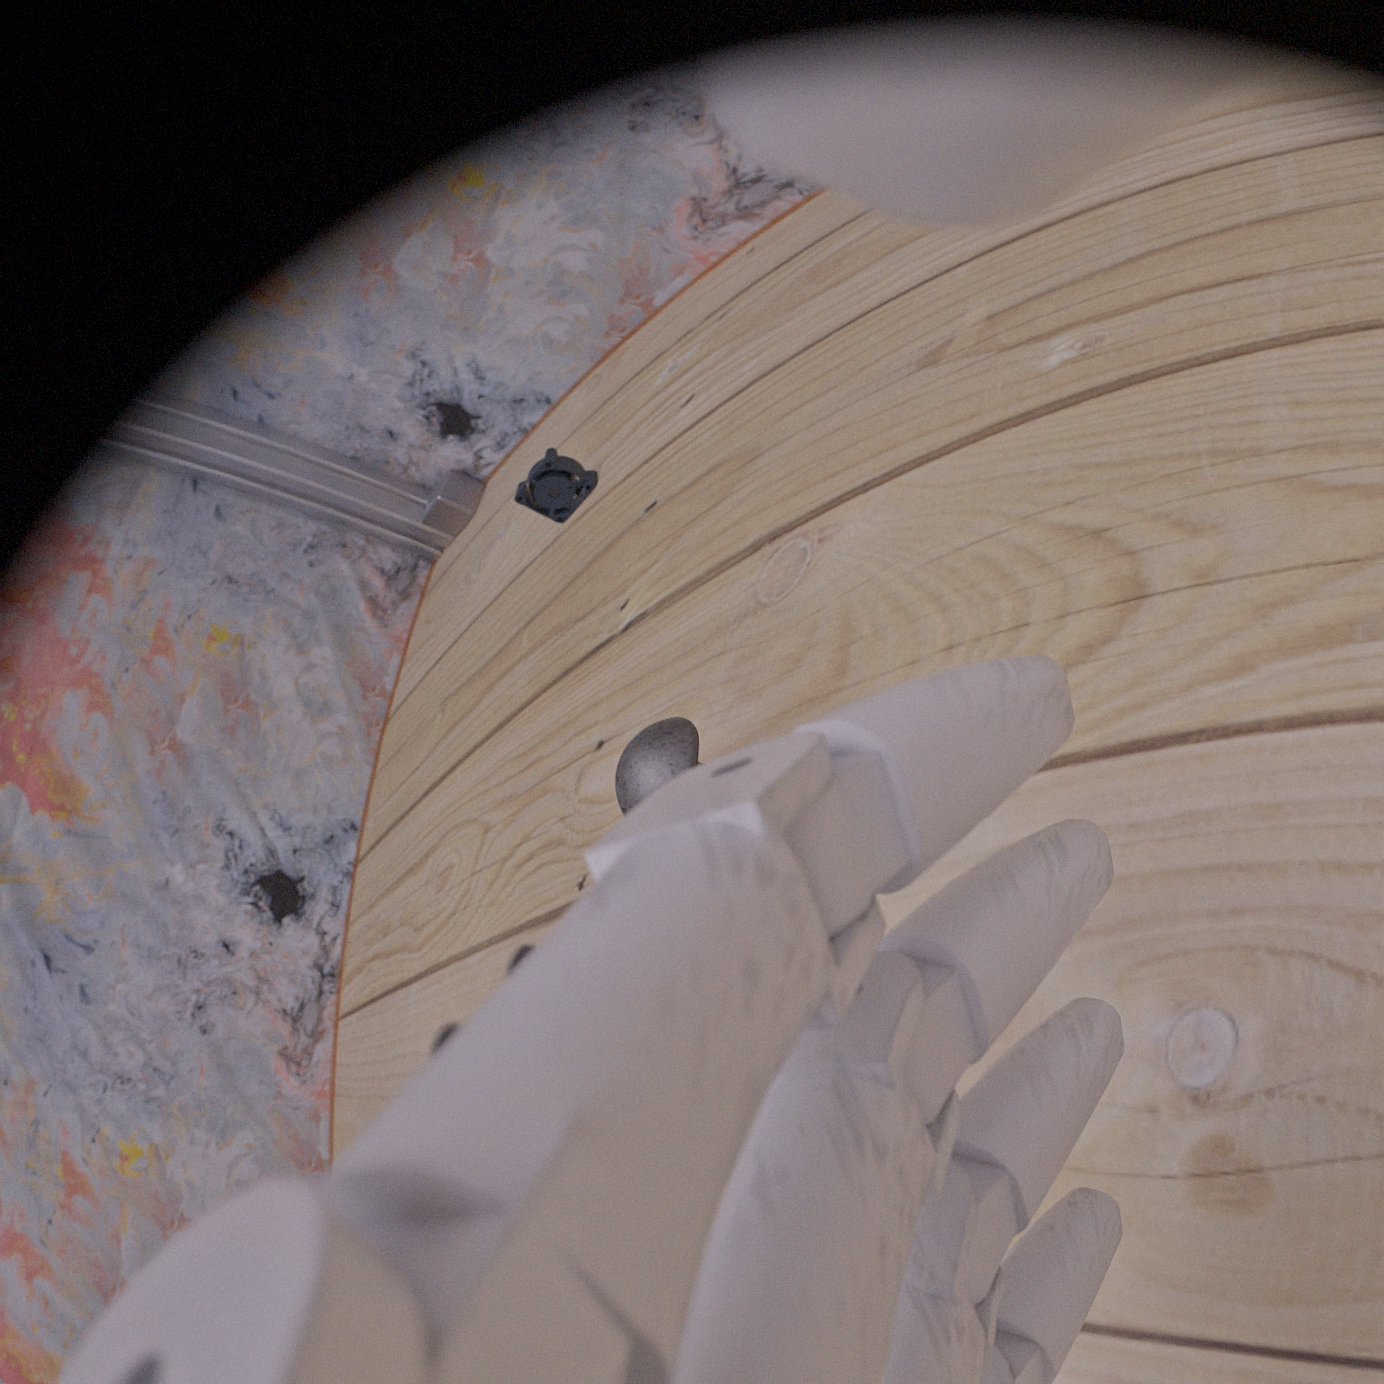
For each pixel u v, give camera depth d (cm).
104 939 29.6
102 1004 30.2
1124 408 14.4
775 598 20.6
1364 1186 13.2
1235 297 12.4
